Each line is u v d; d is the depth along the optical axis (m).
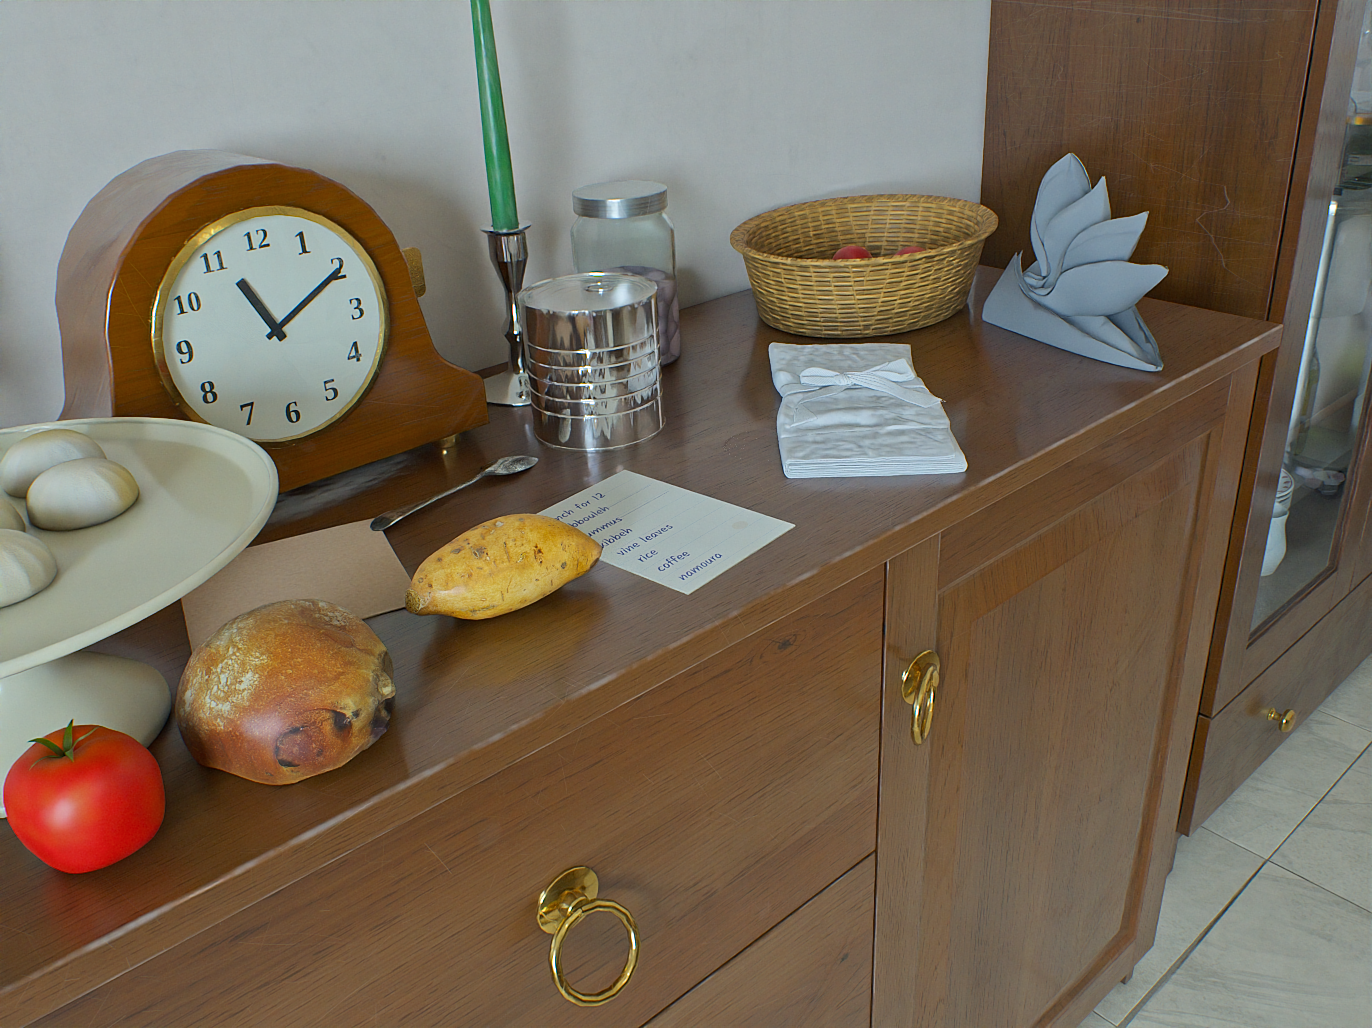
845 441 0.825
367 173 0.931
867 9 1.250
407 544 0.739
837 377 0.920
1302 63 1.128
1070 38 1.302
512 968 0.630
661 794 0.671
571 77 1.030
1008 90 1.383
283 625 0.535
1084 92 1.311
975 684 0.888
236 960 0.507
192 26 0.810
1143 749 1.172
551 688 0.588
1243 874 1.593
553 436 0.861
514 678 0.598
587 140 1.062
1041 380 0.948
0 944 0.447
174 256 0.689
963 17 1.360
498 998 0.630
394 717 0.572
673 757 0.668
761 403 0.931
